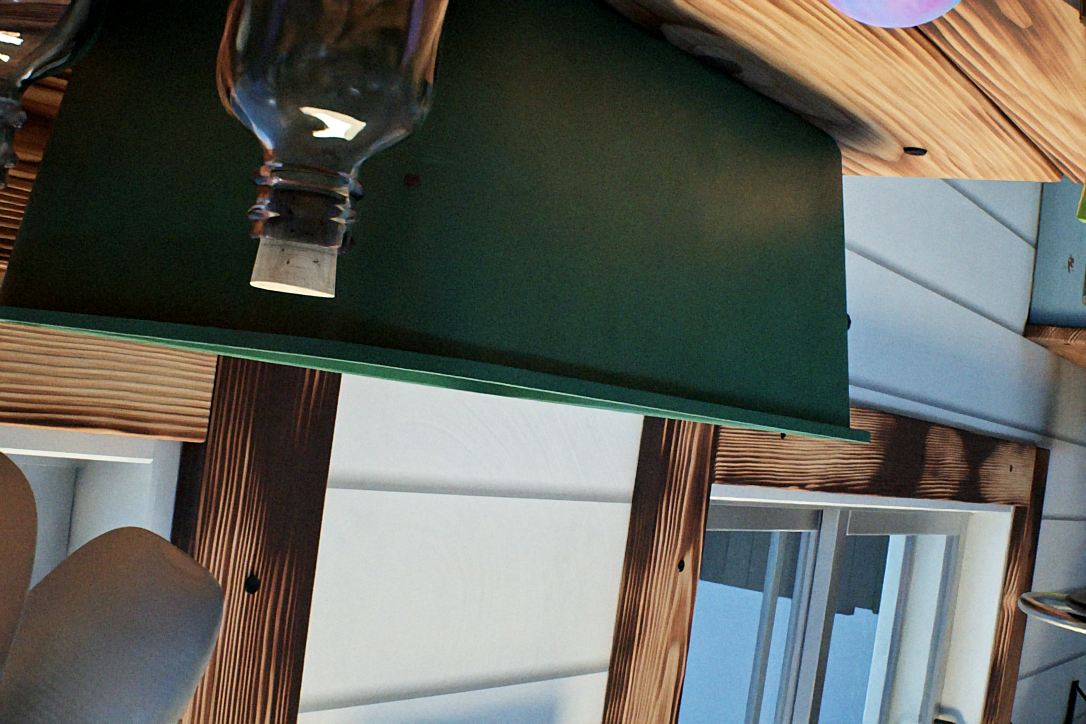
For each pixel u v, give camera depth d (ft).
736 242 1.378
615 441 2.884
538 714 2.747
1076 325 5.303
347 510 2.224
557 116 1.140
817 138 1.536
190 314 1.128
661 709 3.044
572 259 1.152
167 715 0.481
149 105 1.239
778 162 1.457
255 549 1.977
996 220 4.958
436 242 1.038
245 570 1.964
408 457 2.338
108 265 1.220
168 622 0.479
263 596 1.999
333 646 2.226
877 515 4.703
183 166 1.182
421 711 2.433
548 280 1.125
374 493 2.275
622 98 1.218
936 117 1.451
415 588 2.387
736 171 1.382
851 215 3.807
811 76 1.370
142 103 1.247
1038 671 6.265
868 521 4.636
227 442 1.913
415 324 1.024
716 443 3.128
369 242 1.031
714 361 1.337
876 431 3.955
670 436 2.949
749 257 1.399
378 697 2.332
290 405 2.009
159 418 1.807
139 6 1.293
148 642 0.474
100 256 1.232
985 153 1.578
